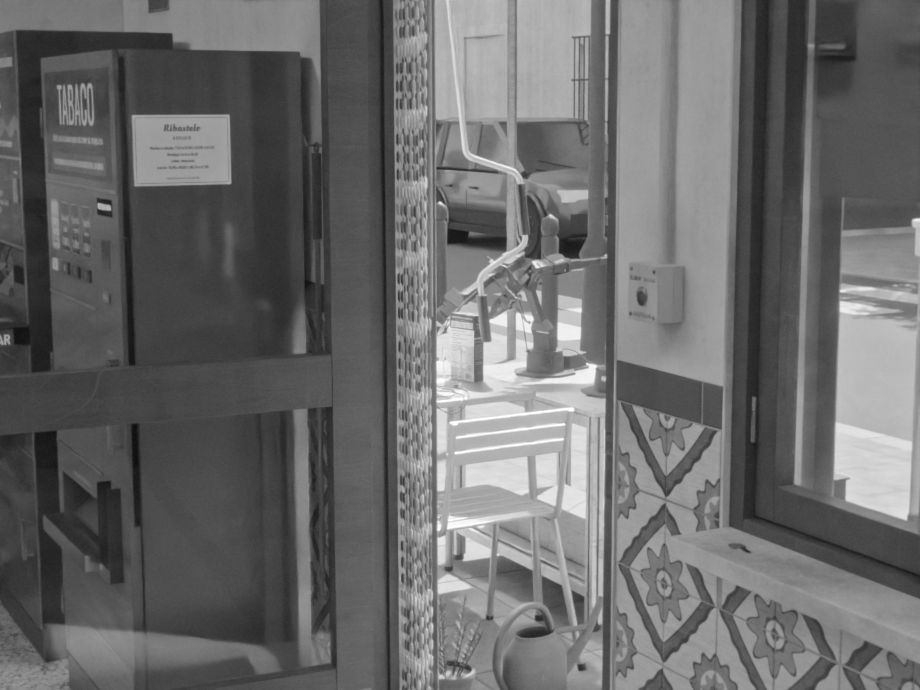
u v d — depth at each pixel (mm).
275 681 3529
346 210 3442
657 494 2516
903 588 2046
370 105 3487
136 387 3301
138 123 3244
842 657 2147
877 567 2091
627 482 2593
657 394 2496
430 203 3454
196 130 3297
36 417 3222
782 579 2106
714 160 2319
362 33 3401
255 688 3511
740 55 2264
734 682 2370
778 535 2268
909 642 1884
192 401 3357
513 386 4745
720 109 2297
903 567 2068
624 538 2613
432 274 3480
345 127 3415
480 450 4166
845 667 2145
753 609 2316
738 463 2339
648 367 2516
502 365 5465
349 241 3456
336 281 3456
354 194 3445
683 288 2412
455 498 4551
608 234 2586
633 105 2496
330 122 3399
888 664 2066
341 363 3488
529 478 4786
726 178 2297
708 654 2426
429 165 3441
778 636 2271
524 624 4798
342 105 3405
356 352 3499
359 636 3601
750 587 2154
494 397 4595
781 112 2219
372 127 3497
